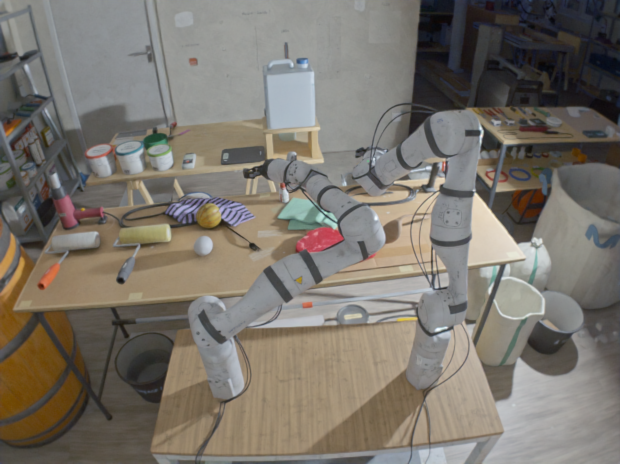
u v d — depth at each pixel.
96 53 3.033
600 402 1.700
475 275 2.014
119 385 1.872
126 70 3.164
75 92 3.186
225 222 1.591
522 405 1.745
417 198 1.707
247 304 0.914
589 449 1.518
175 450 0.966
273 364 1.189
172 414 1.050
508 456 1.551
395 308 2.276
